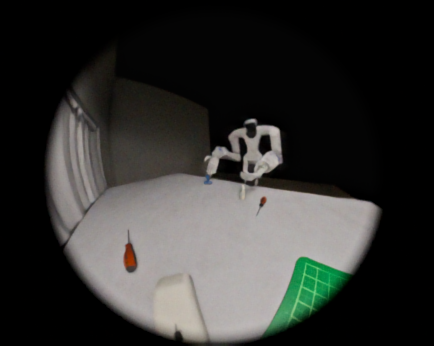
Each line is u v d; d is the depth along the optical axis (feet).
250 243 0.550
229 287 0.272
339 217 0.454
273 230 0.629
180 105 7.365
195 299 0.186
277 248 0.453
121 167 4.400
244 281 0.293
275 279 0.261
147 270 0.312
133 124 4.584
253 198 1.271
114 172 4.032
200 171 10.873
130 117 4.282
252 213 0.923
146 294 0.179
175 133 7.582
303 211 0.761
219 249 0.528
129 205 1.042
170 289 0.199
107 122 2.950
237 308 0.165
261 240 0.558
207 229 0.738
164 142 6.871
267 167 1.425
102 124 2.229
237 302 0.193
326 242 0.323
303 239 0.444
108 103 2.568
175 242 0.575
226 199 1.310
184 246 0.547
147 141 5.695
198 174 10.650
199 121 9.738
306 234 0.475
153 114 5.593
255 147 2.709
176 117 7.331
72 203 0.377
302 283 0.178
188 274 0.313
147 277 0.270
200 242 0.593
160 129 6.366
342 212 0.486
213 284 0.292
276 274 0.286
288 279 0.234
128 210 0.914
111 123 3.366
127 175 4.782
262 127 2.364
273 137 2.253
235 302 0.194
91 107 1.068
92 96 0.944
